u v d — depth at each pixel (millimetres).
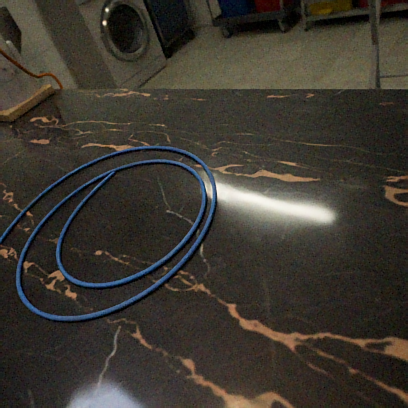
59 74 3022
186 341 231
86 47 2735
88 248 331
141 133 467
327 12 2528
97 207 376
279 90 432
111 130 504
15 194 457
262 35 3017
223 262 269
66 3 2514
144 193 367
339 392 183
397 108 335
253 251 267
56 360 253
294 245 259
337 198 278
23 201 437
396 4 2345
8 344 278
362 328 202
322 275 234
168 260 288
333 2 2556
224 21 3098
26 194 447
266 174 327
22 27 2723
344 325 207
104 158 446
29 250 359
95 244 332
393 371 182
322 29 2705
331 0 2528
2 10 2199
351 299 216
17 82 673
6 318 299
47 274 323
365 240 243
